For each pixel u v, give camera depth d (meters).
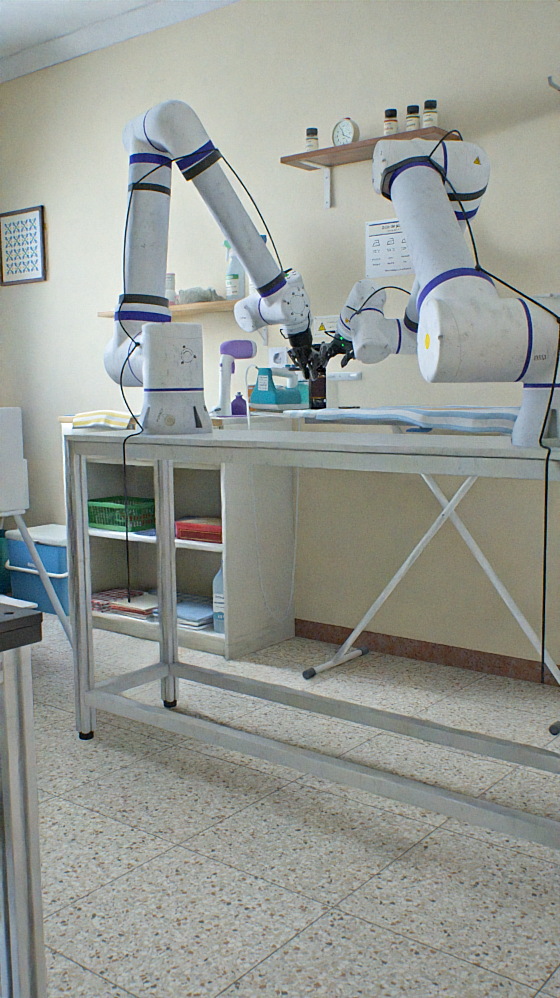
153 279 2.579
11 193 4.444
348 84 3.250
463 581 3.174
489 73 2.933
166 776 2.352
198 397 2.459
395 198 2.088
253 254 2.613
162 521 2.782
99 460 3.664
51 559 4.002
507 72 2.897
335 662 3.220
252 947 1.632
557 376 1.761
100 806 2.189
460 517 3.156
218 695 2.961
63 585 3.988
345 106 3.266
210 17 3.594
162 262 2.596
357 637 3.458
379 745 2.533
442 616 3.238
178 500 3.942
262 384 3.117
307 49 3.338
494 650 3.129
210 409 3.804
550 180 2.849
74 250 4.211
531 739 2.560
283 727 2.677
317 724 2.696
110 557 4.002
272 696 2.585
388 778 1.987
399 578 3.027
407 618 3.327
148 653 3.439
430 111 2.952
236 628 3.362
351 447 1.941
